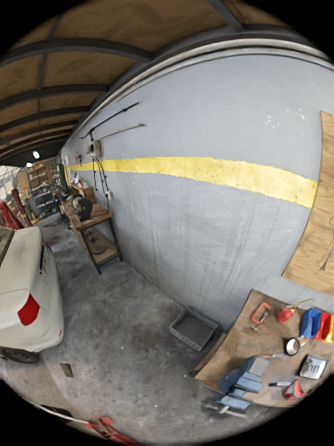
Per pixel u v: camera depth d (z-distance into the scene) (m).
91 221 1.668
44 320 0.672
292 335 0.338
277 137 0.385
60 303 1.050
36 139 1.581
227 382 0.248
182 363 0.855
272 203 0.511
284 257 0.526
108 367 0.773
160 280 1.593
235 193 0.633
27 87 0.337
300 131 0.296
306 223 0.405
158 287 1.729
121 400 0.426
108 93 0.916
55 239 2.880
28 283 0.667
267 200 0.525
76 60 0.358
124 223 1.683
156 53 0.461
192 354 0.937
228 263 0.810
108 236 2.440
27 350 0.409
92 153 1.484
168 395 0.523
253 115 0.413
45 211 4.207
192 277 1.128
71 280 1.826
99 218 1.740
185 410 0.334
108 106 1.067
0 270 0.595
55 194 3.396
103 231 2.577
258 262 0.651
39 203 4.202
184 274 1.194
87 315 1.332
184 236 1.014
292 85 0.205
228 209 0.694
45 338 0.584
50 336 0.638
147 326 1.273
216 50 0.310
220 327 1.114
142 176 1.099
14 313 0.414
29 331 0.468
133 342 1.085
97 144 1.410
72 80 0.579
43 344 0.570
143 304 1.546
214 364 0.364
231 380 0.251
